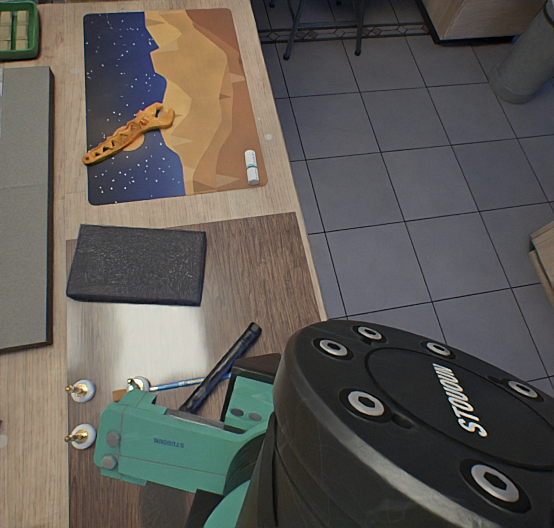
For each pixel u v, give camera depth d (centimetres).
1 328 43.3
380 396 5.7
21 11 61.9
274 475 5.8
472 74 175.1
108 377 44.2
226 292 49.2
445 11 168.2
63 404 42.9
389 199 146.5
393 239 140.4
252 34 66.2
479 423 5.7
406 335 8.7
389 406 5.4
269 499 5.7
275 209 54.2
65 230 50.3
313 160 149.8
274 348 47.2
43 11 63.7
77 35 62.5
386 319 129.2
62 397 43.1
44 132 53.0
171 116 57.2
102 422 16.0
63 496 39.8
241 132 58.4
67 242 49.6
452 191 150.6
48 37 61.8
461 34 170.9
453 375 7.1
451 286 135.8
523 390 7.4
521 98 167.6
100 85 59.2
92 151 54.0
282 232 53.0
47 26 62.6
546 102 172.9
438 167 154.2
